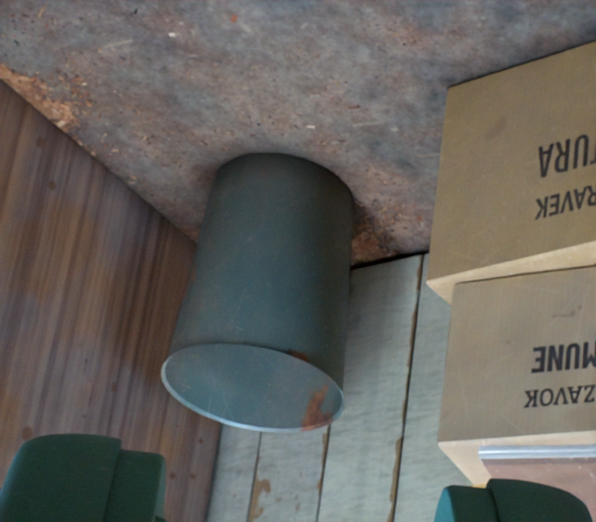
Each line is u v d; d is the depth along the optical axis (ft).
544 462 6.275
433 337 8.072
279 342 7.354
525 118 6.806
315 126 7.602
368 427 8.073
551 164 6.610
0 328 7.430
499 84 6.983
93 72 7.518
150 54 7.330
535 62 6.905
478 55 6.962
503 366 6.416
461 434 6.373
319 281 7.600
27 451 0.389
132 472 0.383
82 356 7.841
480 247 6.661
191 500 8.335
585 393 6.187
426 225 8.180
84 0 7.073
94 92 7.654
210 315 7.464
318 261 7.639
